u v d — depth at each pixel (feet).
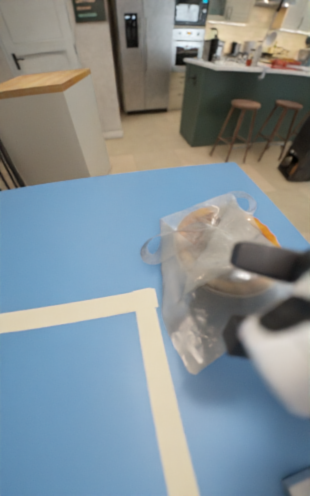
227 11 7.941
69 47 5.362
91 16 4.798
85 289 1.018
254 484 0.529
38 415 0.659
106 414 0.673
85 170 4.223
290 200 5.446
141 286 1.031
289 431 0.621
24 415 0.655
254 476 0.543
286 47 10.458
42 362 0.785
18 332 0.864
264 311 0.298
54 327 0.886
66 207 1.464
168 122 9.733
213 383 0.741
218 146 7.791
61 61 5.645
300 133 5.374
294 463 0.558
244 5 7.901
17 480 0.525
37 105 2.979
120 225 1.331
